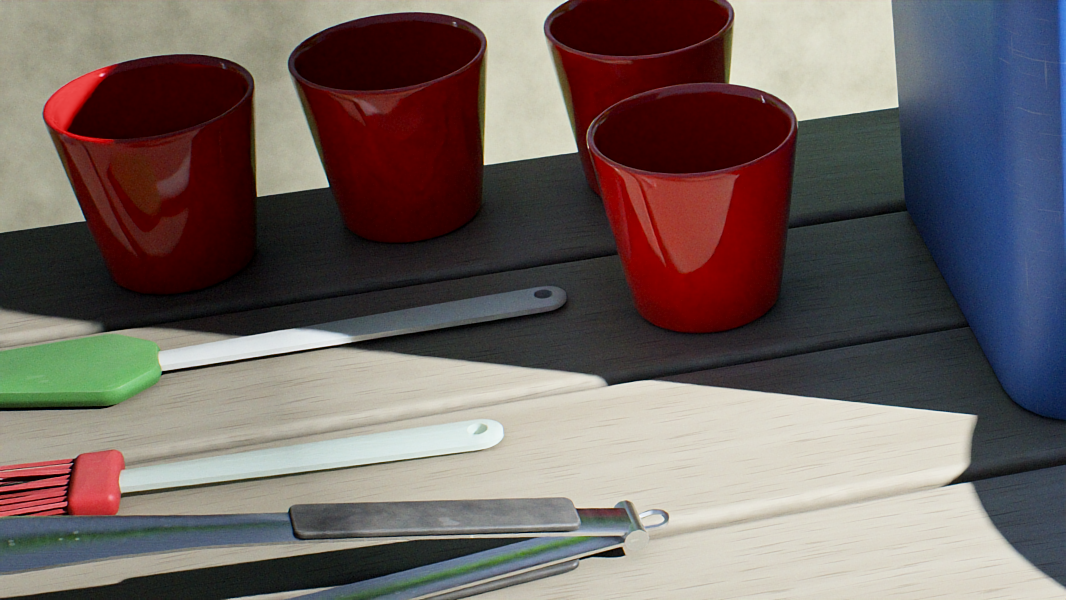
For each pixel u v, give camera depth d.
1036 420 1.000
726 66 1.167
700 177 1.015
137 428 1.009
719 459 0.979
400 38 1.181
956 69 1.002
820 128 1.258
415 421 1.009
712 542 0.927
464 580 0.900
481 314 1.077
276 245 1.152
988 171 0.975
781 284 1.092
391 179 1.126
